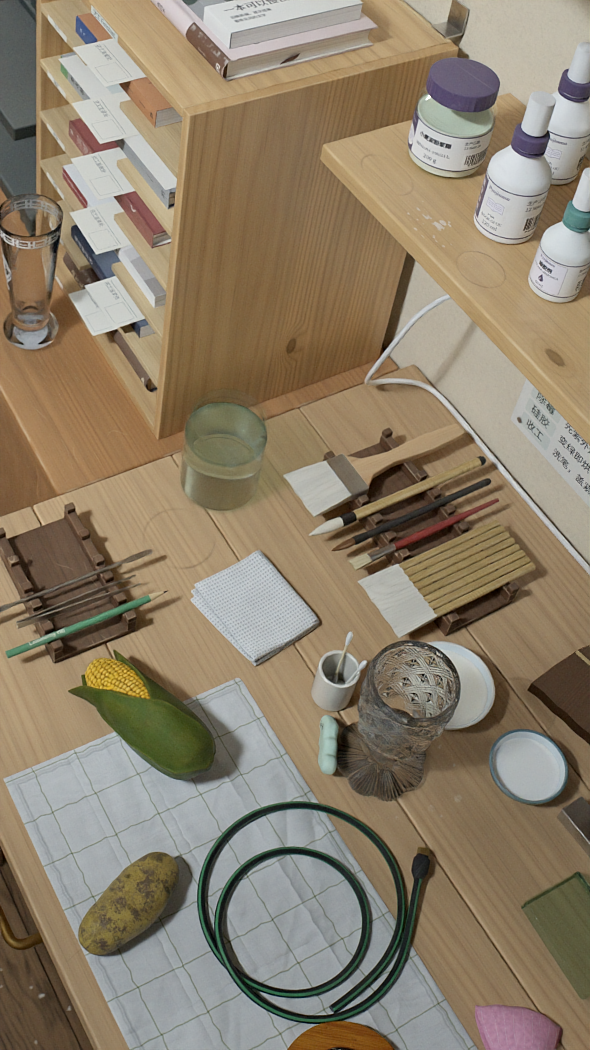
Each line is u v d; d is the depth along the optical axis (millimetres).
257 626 1144
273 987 890
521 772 1033
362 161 1064
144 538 1226
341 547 1199
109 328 1428
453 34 1204
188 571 1199
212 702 1089
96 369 1439
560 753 1040
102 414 1387
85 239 1461
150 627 1147
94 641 1123
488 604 1178
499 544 1208
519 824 1011
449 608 1148
